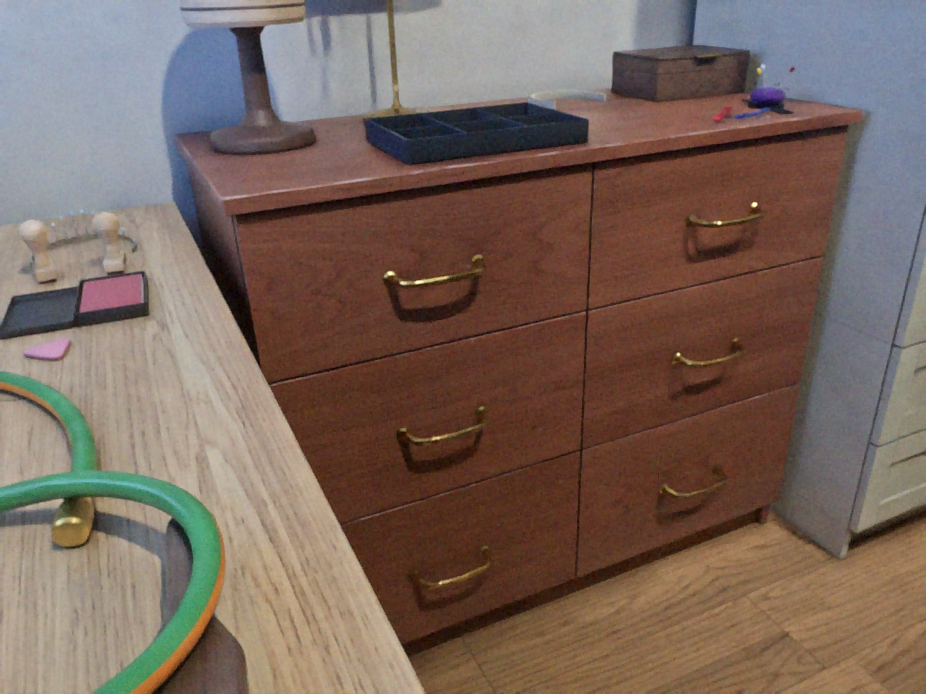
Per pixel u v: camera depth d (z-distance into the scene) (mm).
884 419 1370
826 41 1309
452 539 1241
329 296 982
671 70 1361
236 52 1260
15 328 797
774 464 1539
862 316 1363
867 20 1233
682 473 1426
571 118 1099
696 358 1320
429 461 1158
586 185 1083
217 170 993
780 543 1585
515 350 1145
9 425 627
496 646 1367
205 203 1139
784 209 1269
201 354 734
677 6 1579
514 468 1238
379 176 936
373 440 1099
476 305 1083
